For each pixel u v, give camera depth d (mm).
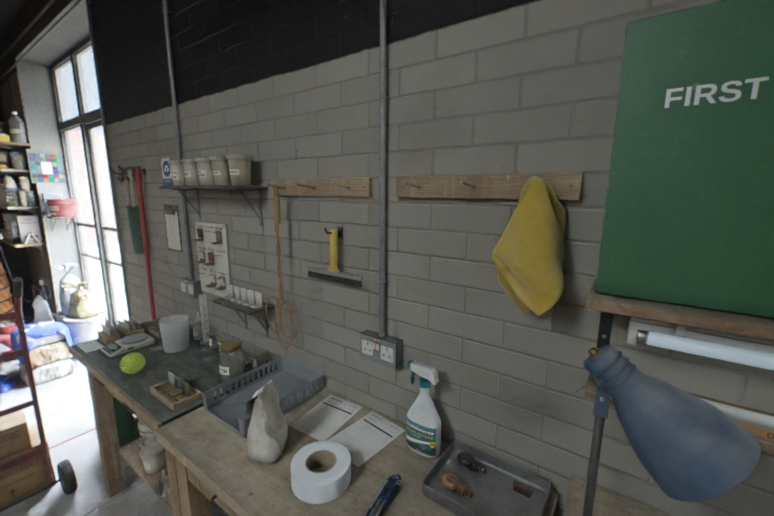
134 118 2010
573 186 760
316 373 1365
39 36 2831
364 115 1076
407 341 1106
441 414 1070
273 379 1416
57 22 2395
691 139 544
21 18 3005
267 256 1466
